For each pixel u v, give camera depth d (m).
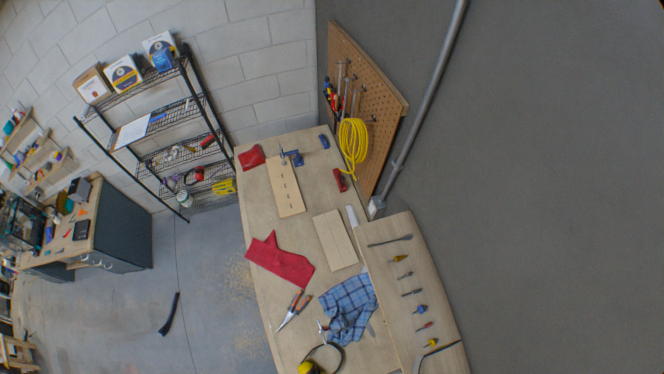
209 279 1.870
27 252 0.951
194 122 1.423
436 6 0.316
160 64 0.824
